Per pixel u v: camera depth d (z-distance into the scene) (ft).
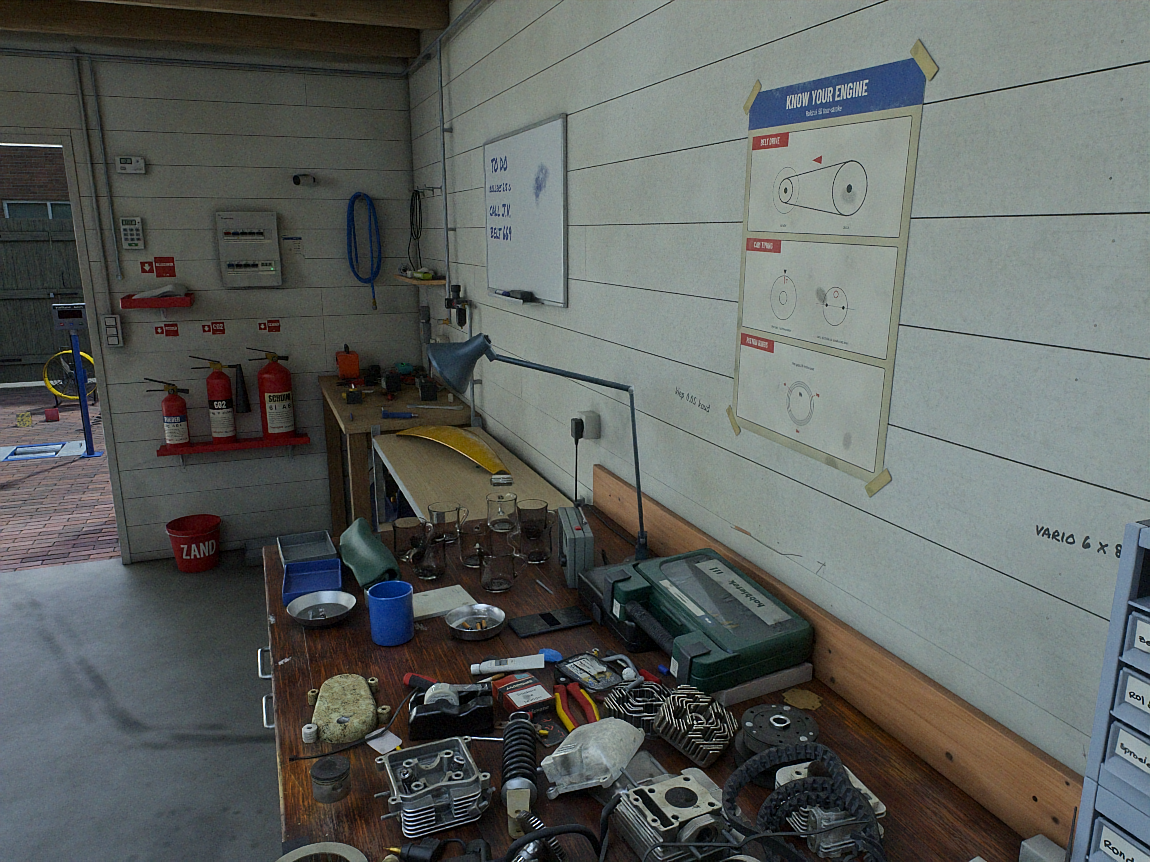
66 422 24.455
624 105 6.384
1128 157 2.829
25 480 18.745
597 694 4.475
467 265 11.317
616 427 7.081
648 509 6.476
